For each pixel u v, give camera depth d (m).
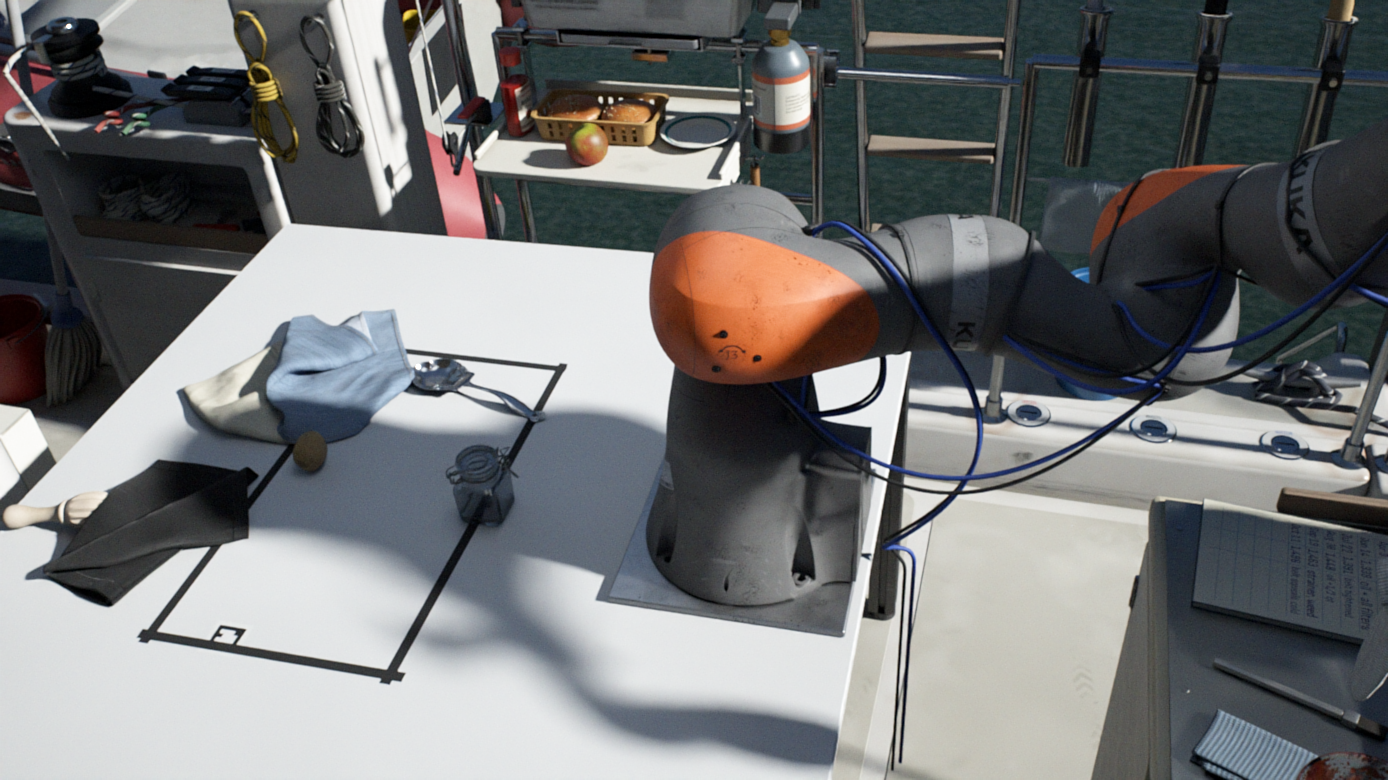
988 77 2.067
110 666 1.367
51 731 1.302
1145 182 1.196
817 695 1.274
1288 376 2.451
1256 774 1.025
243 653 1.369
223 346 1.847
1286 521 1.251
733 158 2.121
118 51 3.735
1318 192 0.996
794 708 1.263
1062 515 2.479
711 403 1.295
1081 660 2.193
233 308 1.927
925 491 1.263
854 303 1.140
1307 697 1.083
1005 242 1.170
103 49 3.741
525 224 2.523
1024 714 2.111
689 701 1.279
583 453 1.600
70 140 2.382
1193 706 1.094
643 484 1.545
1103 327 1.151
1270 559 1.212
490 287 1.927
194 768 1.253
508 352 1.787
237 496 1.553
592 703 1.285
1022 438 2.462
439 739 1.261
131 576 1.452
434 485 1.569
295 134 2.186
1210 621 1.168
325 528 1.520
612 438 1.620
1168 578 1.213
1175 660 1.135
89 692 1.340
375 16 2.168
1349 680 1.105
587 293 1.896
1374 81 1.895
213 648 1.377
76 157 2.509
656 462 1.577
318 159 2.259
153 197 2.564
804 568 1.383
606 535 1.478
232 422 1.660
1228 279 1.161
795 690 1.281
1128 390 1.045
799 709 1.262
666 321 1.147
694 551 1.357
